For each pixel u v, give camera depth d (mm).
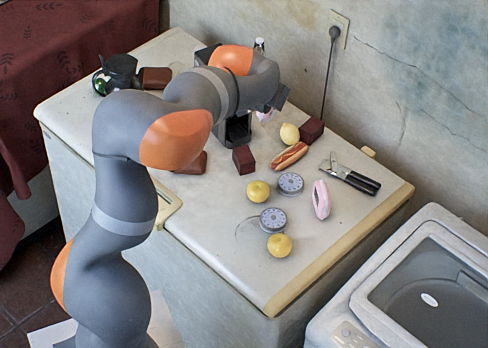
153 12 3064
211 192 2411
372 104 2578
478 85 2217
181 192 2408
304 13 2582
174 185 2425
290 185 2407
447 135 2407
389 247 2209
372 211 2380
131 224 1634
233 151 2464
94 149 1617
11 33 2810
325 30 2552
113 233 1641
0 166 2926
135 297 1730
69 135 2561
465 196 2492
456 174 2469
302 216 2360
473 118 2295
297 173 2473
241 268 2233
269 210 2339
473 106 2271
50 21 2861
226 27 2934
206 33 3049
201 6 2978
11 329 3097
